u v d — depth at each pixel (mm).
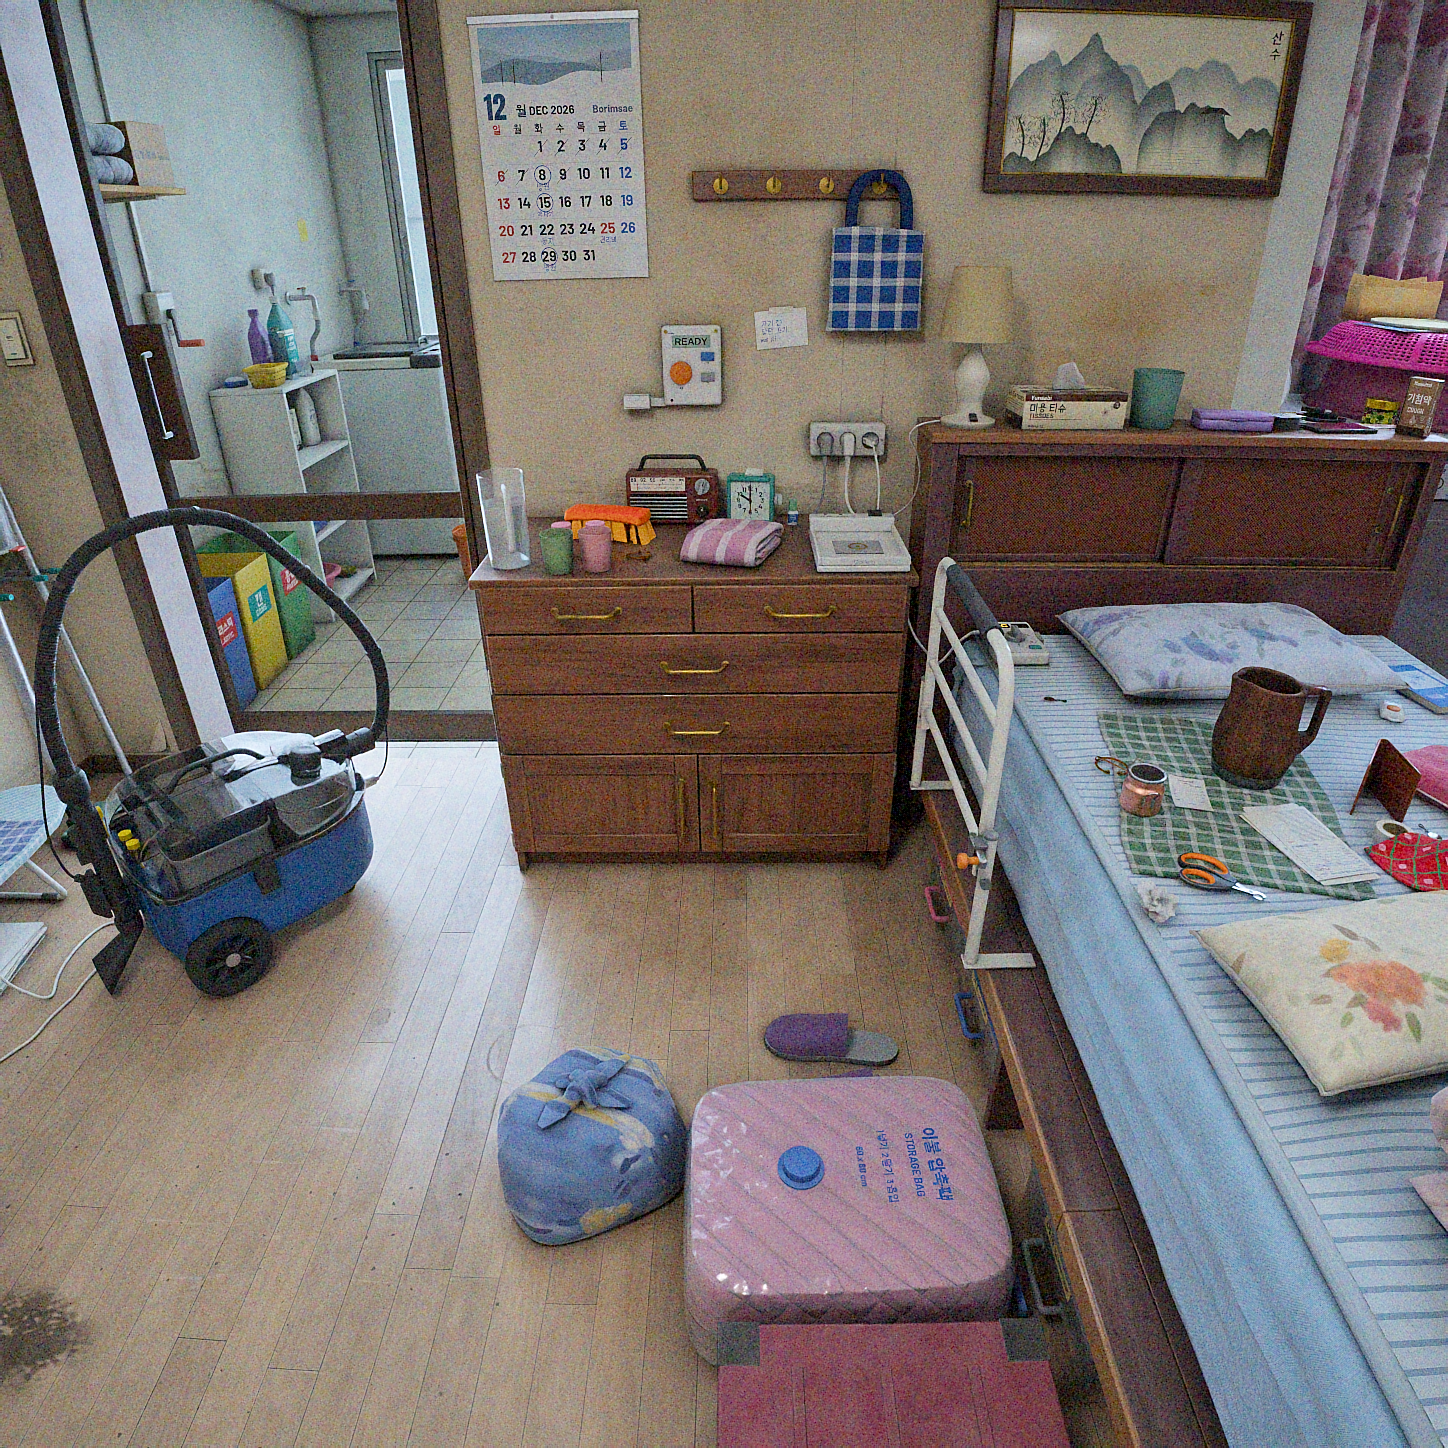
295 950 1915
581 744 1960
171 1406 1128
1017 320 1964
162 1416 1116
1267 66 1701
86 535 2217
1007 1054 1354
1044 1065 1306
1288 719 1379
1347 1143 875
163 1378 1158
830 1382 966
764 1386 964
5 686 2218
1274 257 1887
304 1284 1284
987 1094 1579
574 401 2060
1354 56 1697
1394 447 1842
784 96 1763
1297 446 1846
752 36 1712
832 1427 926
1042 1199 1398
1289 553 1997
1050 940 1418
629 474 2043
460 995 1802
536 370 2027
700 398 2020
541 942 1938
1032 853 1496
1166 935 1154
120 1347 1191
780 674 1874
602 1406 1145
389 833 2292
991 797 1357
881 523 1963
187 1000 1783
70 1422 1101
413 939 1947
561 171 1827
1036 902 1482
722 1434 921
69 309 1947
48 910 2023
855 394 2047
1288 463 1899
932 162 1817
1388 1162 854
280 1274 1296
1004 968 1483
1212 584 2007
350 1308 1255
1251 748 1407
